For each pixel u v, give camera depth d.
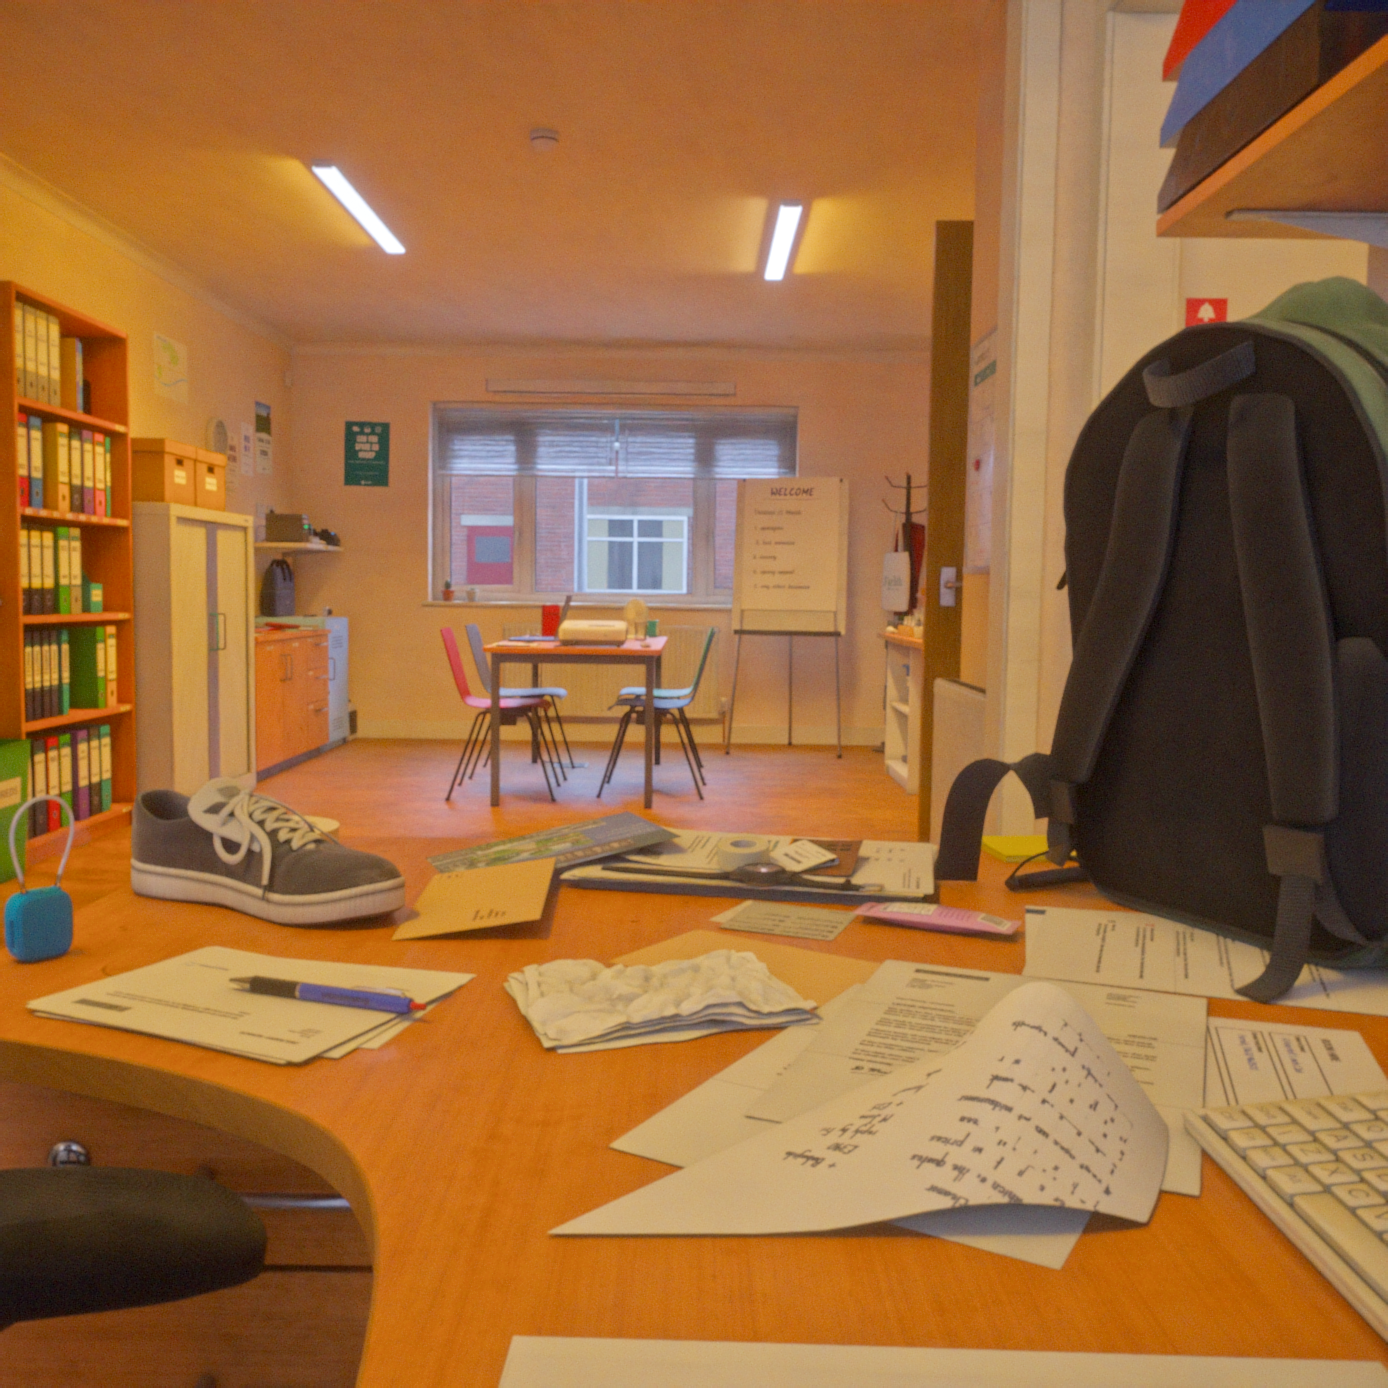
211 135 4.543
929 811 3.734
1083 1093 0.603
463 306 7.239
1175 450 1.002
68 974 0.868
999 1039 0.638
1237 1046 0.761
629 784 6.689
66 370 4.850
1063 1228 0.538
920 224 5.506
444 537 8.653
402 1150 0.604
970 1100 0.594
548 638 6.603
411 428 8.455
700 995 0.779
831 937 0.988
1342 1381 0.434
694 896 1.117
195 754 5.674
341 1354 0.774
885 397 8.438
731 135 4.467
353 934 0.979
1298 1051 0.754
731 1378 0.430
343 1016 0.780
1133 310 2.361
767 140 4.511
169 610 5.339
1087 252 2.422
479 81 4.024
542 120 4.350
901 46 3.722
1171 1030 0.780
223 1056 0.722
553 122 4.368
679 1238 0.526
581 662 5.902
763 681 8.576
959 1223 0.541
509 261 6.229
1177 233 1.332
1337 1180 0.546
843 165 4.763
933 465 3.661
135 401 6.101
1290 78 1.041
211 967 0.876
